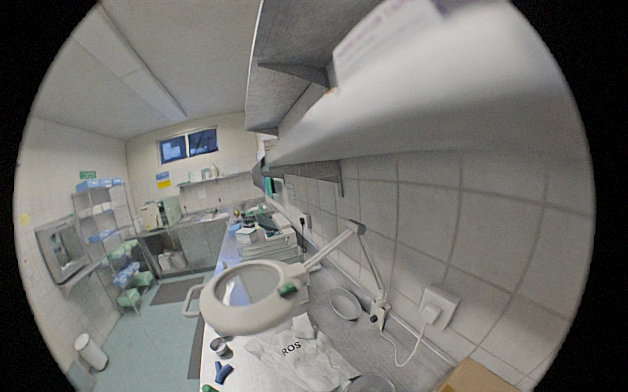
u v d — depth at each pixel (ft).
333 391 0.812
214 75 4.344
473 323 0.551
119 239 5.209
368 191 1.489
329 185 2.191
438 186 0.822
